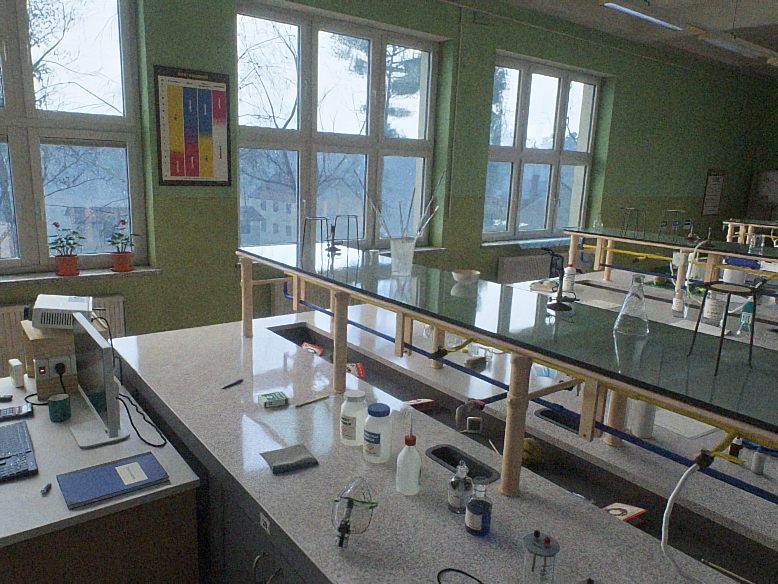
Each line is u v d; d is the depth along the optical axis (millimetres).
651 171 8785
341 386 2470
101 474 1961
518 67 6883
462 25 5982
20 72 3972
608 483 1979
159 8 4222
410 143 6120
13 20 3893
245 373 2648
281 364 2784
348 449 1985
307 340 3505
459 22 5950
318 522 1577
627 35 7574
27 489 1884
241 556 1877
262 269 5138
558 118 7520
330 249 3229
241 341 3108
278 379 2592
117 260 4378
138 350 2898
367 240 6026
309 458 1881
